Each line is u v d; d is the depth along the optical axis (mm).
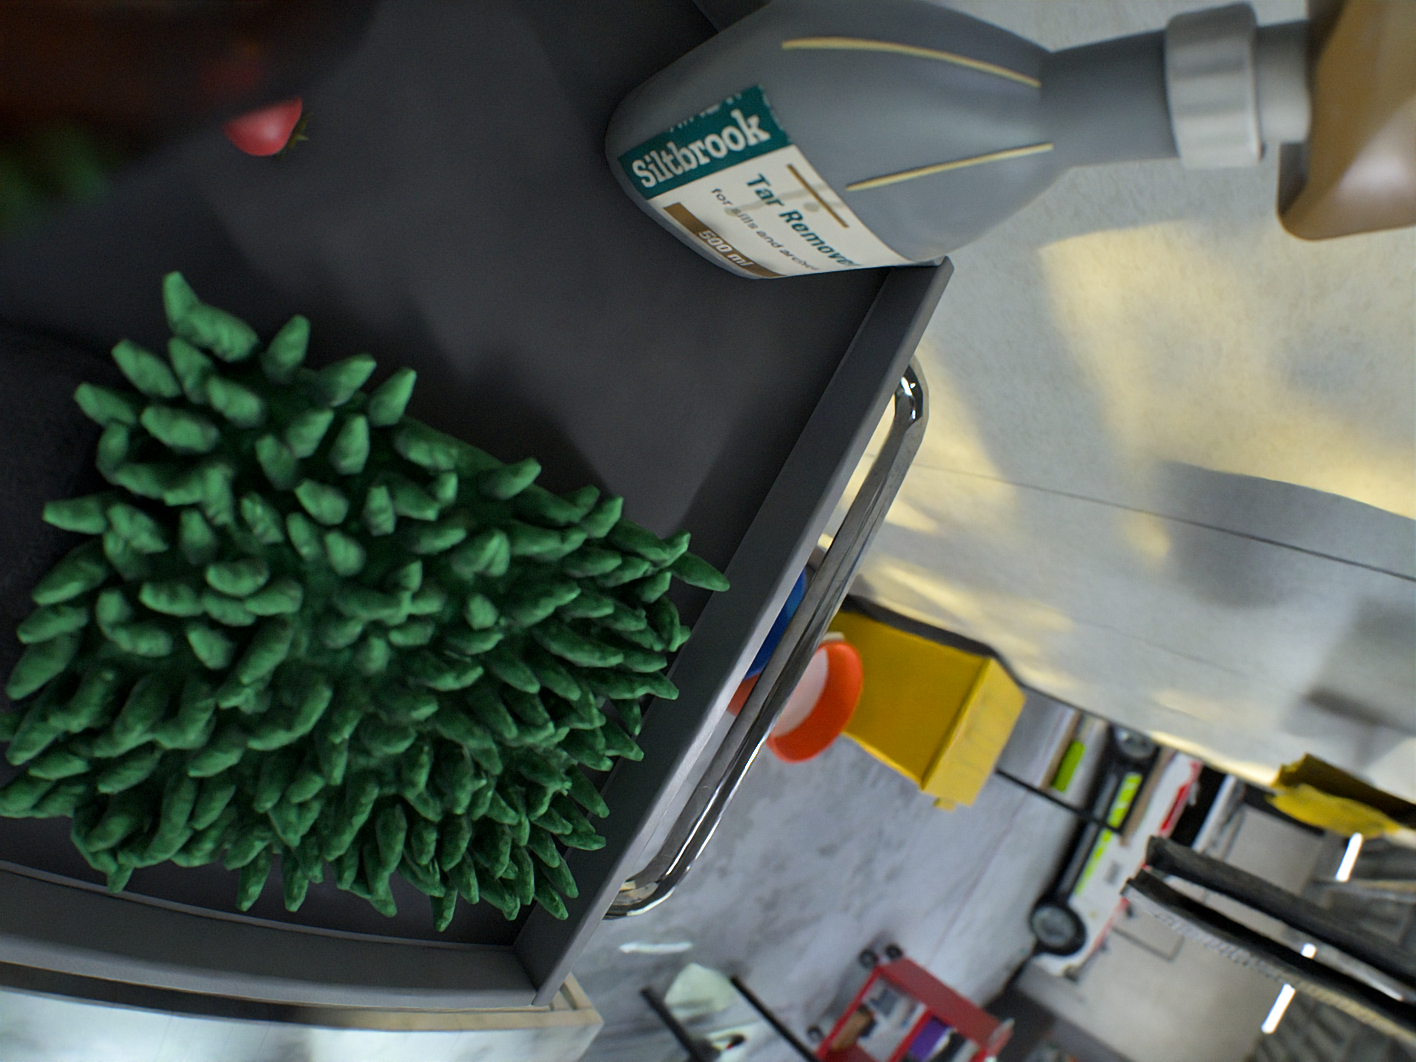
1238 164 87
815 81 120
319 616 151
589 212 195
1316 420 251
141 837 118
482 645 172
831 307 279
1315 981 191
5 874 111
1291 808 619
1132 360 317
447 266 171
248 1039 205
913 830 2585
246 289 136
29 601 102
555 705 201
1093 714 1376
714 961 1861
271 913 177
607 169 194
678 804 1521
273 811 141
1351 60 55
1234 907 6367
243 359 121
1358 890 451
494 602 185
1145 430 367
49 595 93
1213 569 463
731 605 272
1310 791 504
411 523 157
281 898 179
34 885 117
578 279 200
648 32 185
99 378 105
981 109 111
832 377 292
